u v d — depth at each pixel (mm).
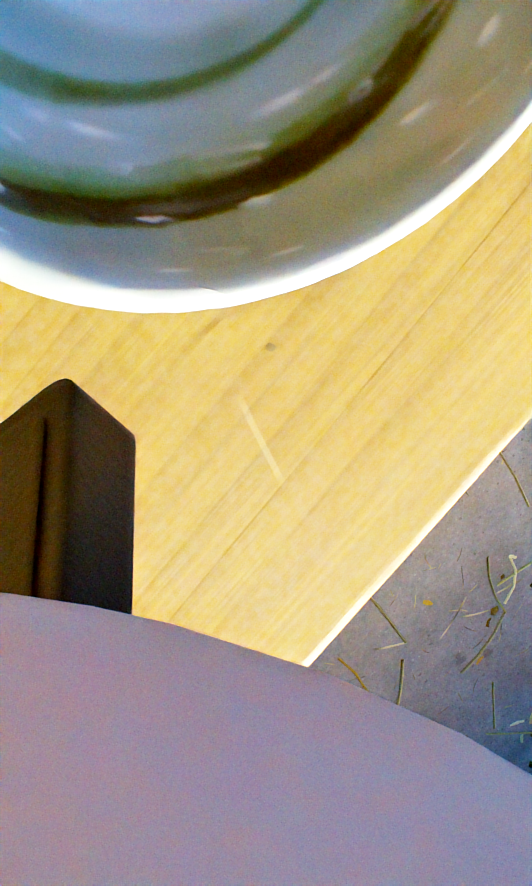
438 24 248
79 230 231
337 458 284
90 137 236
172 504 275
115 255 232
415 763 76
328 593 292
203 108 243
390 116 248
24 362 257
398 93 248
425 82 248
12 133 231
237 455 276
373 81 248
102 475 101
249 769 71
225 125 244
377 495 289
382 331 279
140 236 235
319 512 286
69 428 101
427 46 248
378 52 248
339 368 278
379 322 278
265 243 240
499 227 281
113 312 260
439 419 289
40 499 99
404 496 292
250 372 272
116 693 72
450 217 277
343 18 247
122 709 71
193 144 242
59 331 258
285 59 245
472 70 247
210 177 242
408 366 283
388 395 284
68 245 229
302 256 240
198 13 239
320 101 247
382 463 288
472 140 245
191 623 284
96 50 235
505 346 289
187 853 67
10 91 231
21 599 78
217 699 74
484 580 1429
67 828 66
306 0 245
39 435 103
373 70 248
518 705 1489
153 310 235
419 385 285
